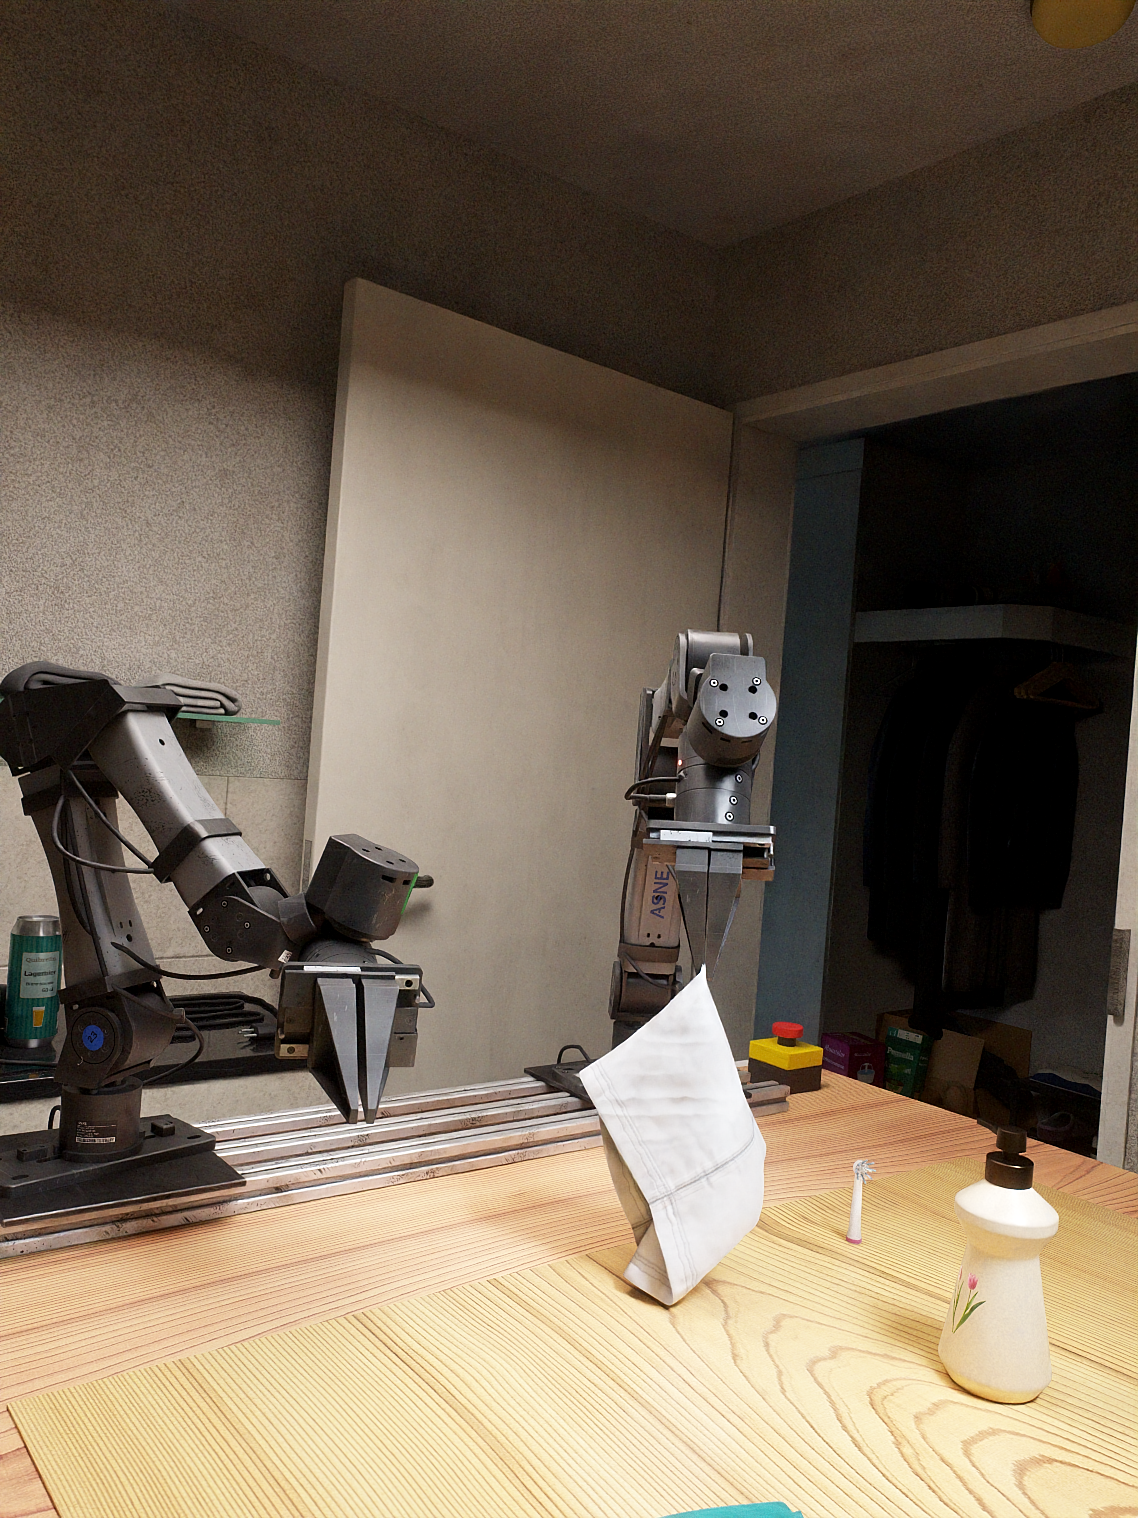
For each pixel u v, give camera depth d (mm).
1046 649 4027
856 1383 803
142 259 1845
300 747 2048
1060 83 1882
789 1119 1397
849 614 3953
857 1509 666
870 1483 691
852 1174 1224
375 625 1935
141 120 1834
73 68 1771
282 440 2000
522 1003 2180
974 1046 3828
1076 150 1934
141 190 1839
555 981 2229
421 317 1961
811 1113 1428
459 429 2022
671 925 1305
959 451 4047
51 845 991
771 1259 993
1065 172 1947
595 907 2286
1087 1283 993
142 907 1888
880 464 4001
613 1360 809
